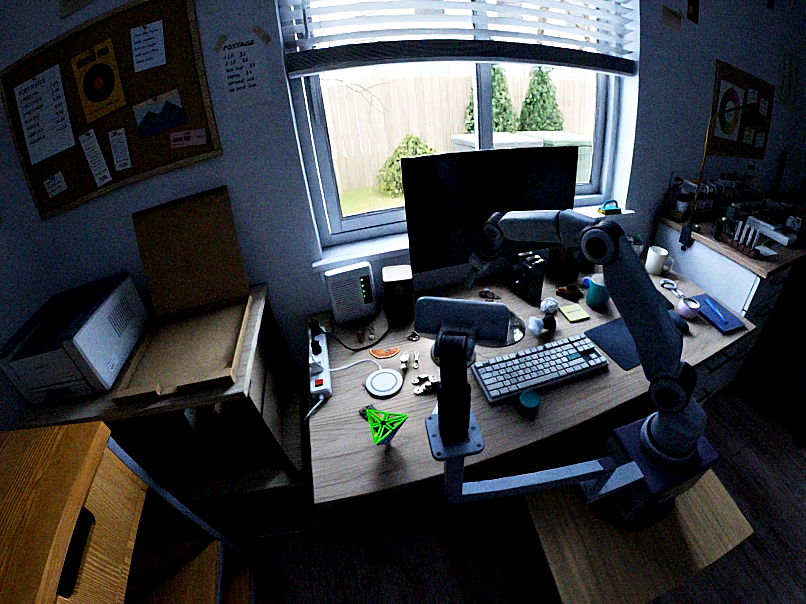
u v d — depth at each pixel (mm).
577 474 440
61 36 466
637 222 1350
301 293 1124
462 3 777
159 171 776
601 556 531
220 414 785
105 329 671
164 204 816
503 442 668
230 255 907
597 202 1355
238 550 795
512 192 880
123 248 861
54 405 593
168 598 544
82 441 420
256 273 1043
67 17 452
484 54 872
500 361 838
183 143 764
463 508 1195
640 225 1365
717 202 1276
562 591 489
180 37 612
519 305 1086
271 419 966
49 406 589
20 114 518
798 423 986
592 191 1367
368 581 968
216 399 634
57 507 303
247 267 1024
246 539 1098
